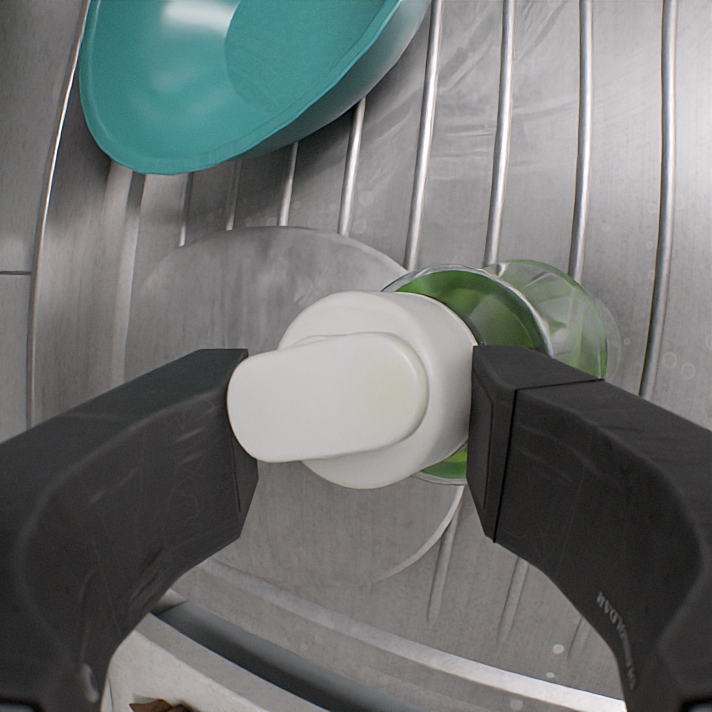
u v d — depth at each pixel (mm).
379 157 324
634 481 58
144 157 287
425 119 305
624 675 54
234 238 360
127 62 342
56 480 54
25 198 385
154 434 72
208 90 364
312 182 347
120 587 64
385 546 319
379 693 508
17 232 386
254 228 354
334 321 97
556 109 271
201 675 429
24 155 373
